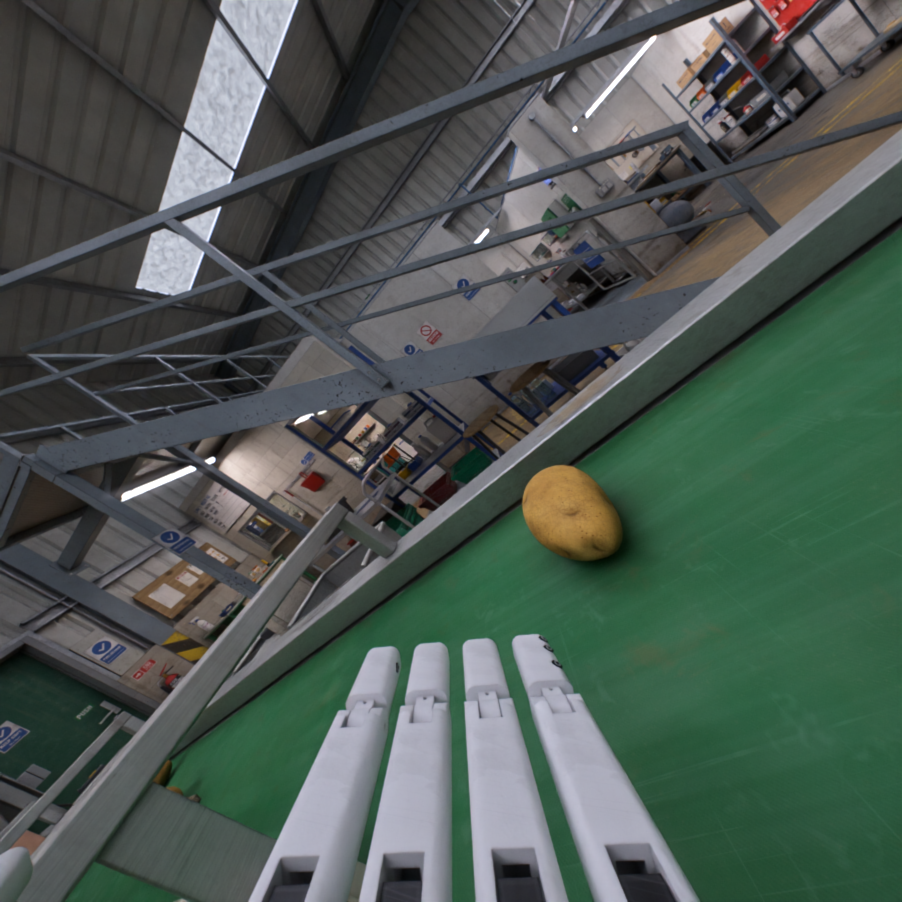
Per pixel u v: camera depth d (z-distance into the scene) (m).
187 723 0.201
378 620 0.455
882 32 3.296
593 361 2.326
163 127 3.988
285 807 0.301
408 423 2.460
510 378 4.166
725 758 0.123
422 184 6.256
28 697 2.609
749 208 1.697
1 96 2.867
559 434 0.360
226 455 4.163
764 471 0.194
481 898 0.050
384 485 2.313
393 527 2.590
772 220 1.701
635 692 0.160
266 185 1.259
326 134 5.950
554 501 0.236
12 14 2.654
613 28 0.985
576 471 0.266
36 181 3.406
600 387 0.355
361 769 0.076
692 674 0.149
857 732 0.106
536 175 1.735
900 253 0.239
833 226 0.267
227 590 4.127
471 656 0.115
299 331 7.559
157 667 3.135
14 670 2.669
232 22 3.903
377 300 3.982
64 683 2.783
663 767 0.133
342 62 5.276
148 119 3.817
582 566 0.246
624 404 0.340
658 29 0.987
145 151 4.018
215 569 2.083
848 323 0.228
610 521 0.216
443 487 2.740
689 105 5.107
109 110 3.515
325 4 4.626
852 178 0.279
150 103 3.615
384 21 5.316
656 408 0.328
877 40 3.207
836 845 0.094
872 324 0.213
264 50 4.386
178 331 6.298
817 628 0.130
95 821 0.155
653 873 0.054
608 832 0.056
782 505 0.173
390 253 6.758
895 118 0.998
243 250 6.365
